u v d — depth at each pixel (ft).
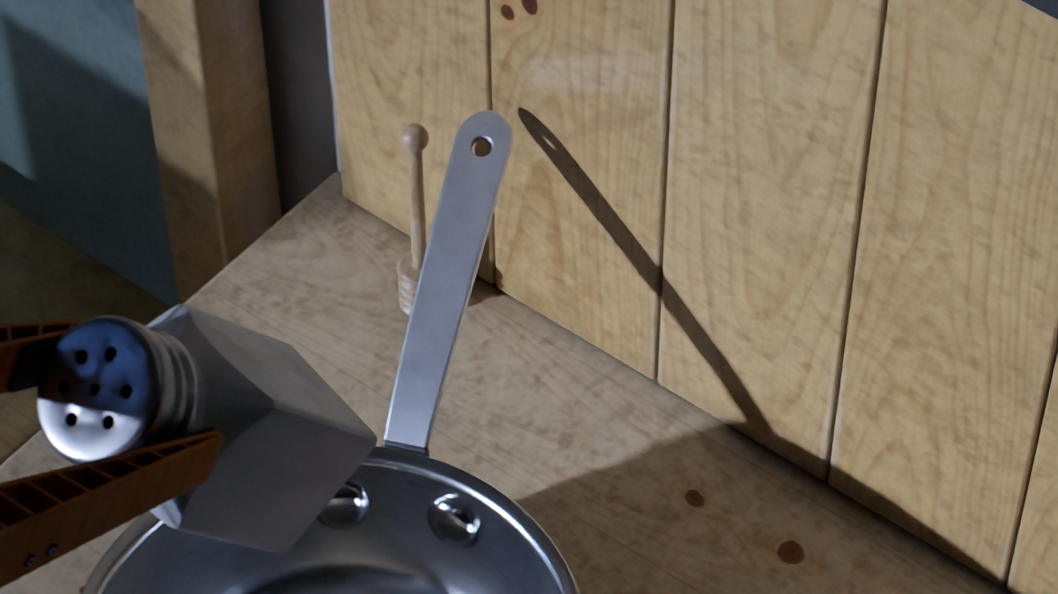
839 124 3.324
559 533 3.752
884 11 3.158
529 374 3.925
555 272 3.895
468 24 3.640
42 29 4.269
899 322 3.503
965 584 3.749
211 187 4.061
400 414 3.553
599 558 3.731
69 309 4.384
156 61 3.925
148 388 2.276
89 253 4.661
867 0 3.154
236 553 3.581
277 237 4.054
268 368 2.458
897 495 3.749
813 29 3.242
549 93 3.632
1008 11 3.031
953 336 3.456
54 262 4.445
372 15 3.758
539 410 3.885
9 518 2.134
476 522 3.555
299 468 2.474
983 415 3.523
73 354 2.311
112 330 2.300
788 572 3.740
